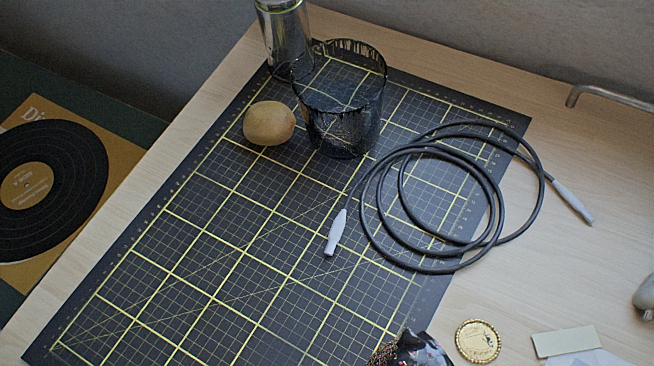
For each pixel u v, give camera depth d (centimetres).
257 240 52.9
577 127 56.7
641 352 44.9
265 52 66.2
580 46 58.5
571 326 46.5
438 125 57.4
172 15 94.3
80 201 97.5
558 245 50.3
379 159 55.7
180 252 53.0
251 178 56.6
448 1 62.5
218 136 59.8
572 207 52.1
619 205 51.8
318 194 54.9
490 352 45.9
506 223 51.9
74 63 134.2
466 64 62.3
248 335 48.2
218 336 48.4
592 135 56.0
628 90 59.8
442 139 57.0
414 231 51.9
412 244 50.7
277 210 54.4
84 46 123.1
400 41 65.1
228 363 47.1
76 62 133.0
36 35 132.1
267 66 64.5
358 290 49.4
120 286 51.7
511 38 62.2
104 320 50.1
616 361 44.5
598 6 53.7
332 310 48.7
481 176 53.8
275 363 46.8
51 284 52.8
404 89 60.9
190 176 57.4
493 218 51.3
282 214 54.1
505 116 57.8
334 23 67.7
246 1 80.9
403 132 57.9
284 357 47.0
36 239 94.3
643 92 59.0
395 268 50.2
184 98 118.6
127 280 52.0
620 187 52.7
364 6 69.6
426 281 49.3
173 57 106.2
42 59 143.1
